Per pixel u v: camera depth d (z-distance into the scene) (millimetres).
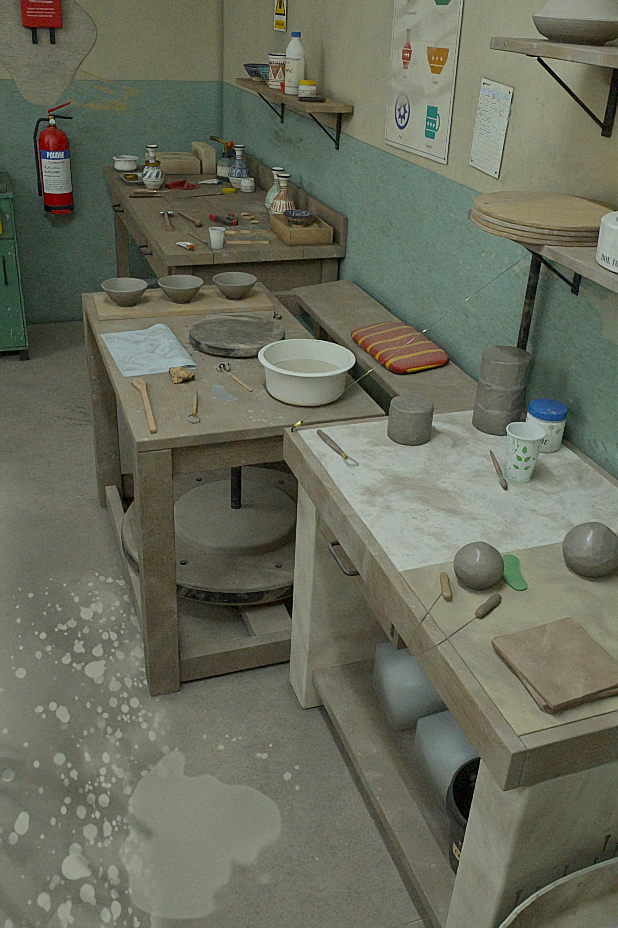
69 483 3220
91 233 4534
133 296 2593
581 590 1482
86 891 1783
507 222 1597
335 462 1839
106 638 2474
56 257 4533
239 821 1958
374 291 2916
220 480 2964
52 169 4168
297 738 2183
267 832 1936
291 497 2888
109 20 4093
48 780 2027
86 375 4088
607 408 1838
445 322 2472
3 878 1803
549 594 1468
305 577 2095
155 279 4398
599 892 1327
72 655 2410
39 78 4107
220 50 4320
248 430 1995
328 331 2719
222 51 4326
